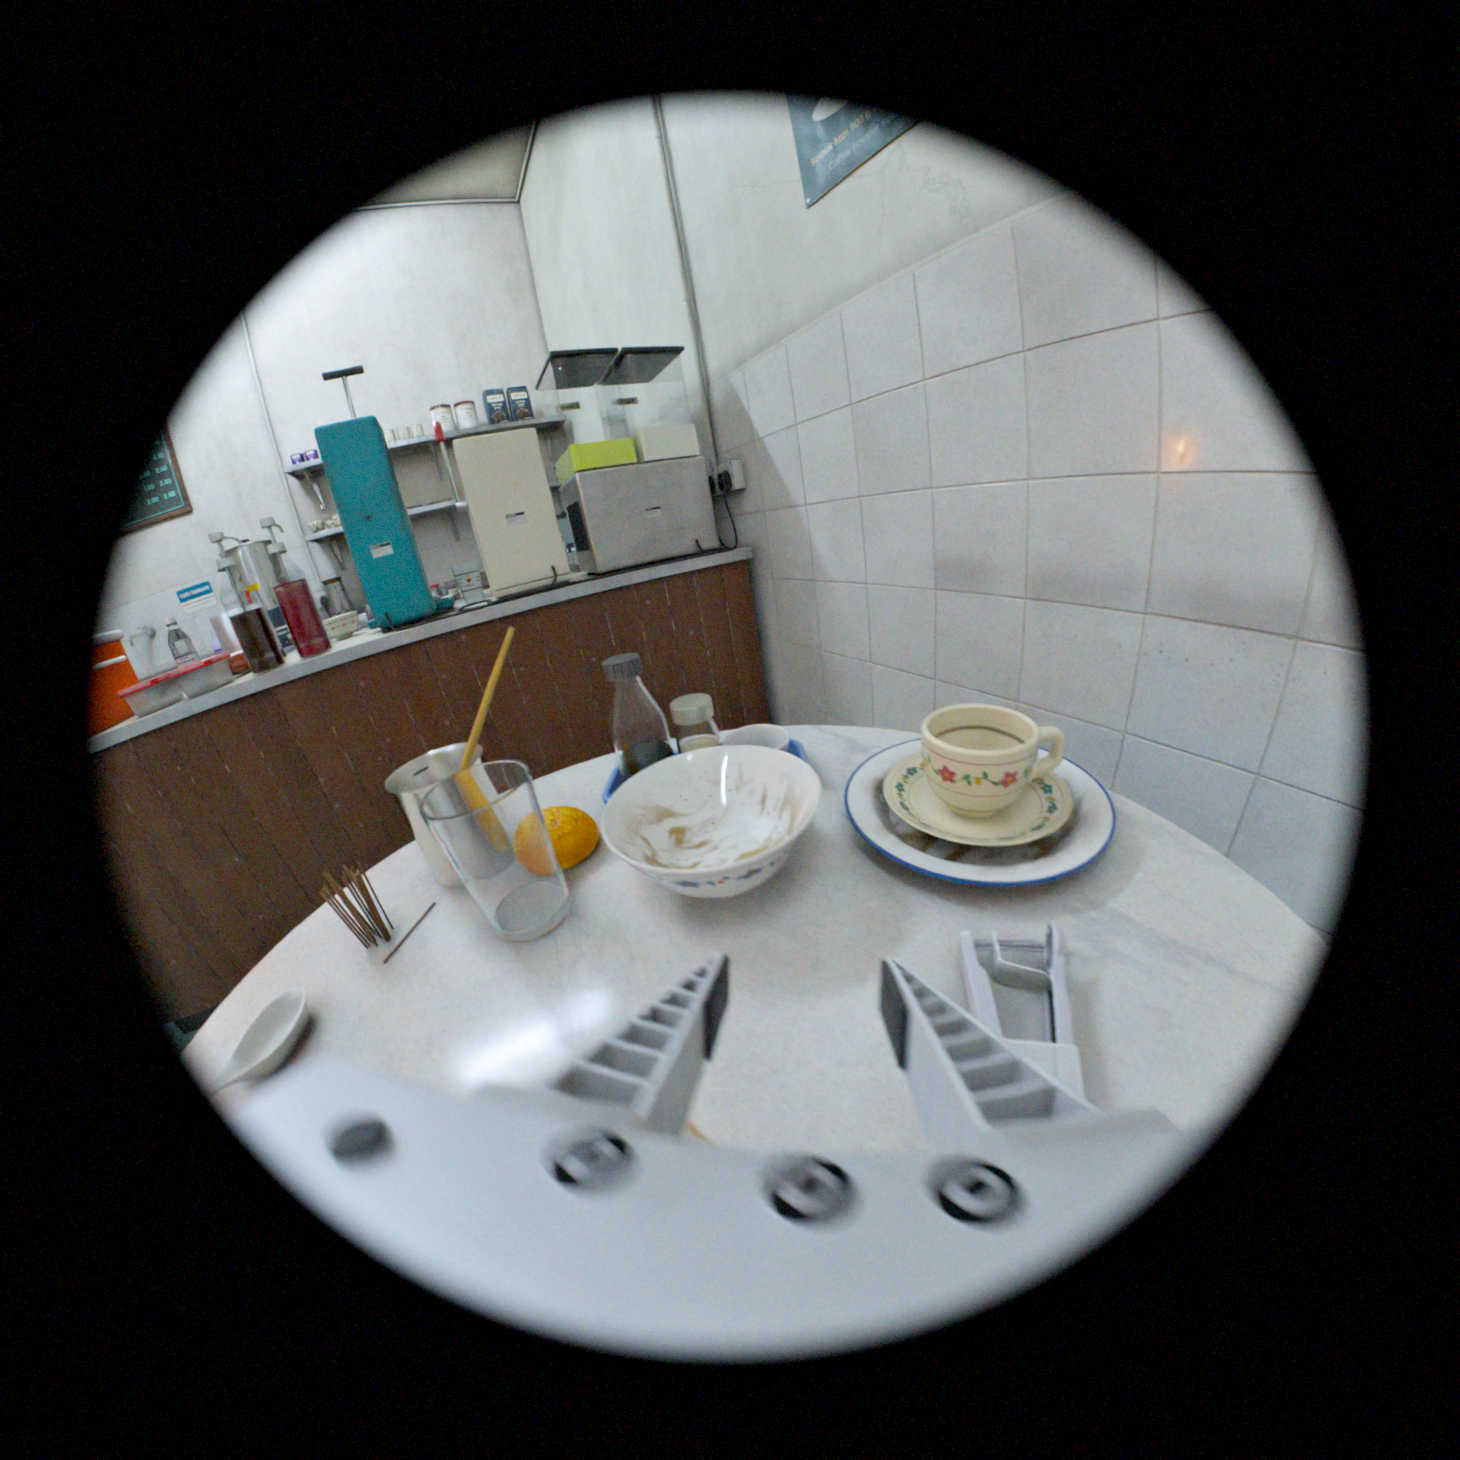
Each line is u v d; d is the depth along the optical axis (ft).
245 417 6.454
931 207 1.992
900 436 2.832
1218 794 1.888
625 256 4.828
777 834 1.160
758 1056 0.722
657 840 1.183
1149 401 1.619
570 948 0.997
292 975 0.974
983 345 2.137
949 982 0.780
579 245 5.757
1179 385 1.492
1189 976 0.658
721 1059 0.726
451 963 0.987
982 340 2.129
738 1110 0.644
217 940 3.230
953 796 1.068
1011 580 2.557
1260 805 1.721
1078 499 2.067
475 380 8.216
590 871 1.237
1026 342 1.950
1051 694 2.572
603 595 4.157
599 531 4.148
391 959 1.011
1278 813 1.654
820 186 2.440
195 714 2.815
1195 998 0.621
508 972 0.951
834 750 1.631
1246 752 1.733
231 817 3.114
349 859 3.688
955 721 1.205
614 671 1.337
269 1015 0.815
